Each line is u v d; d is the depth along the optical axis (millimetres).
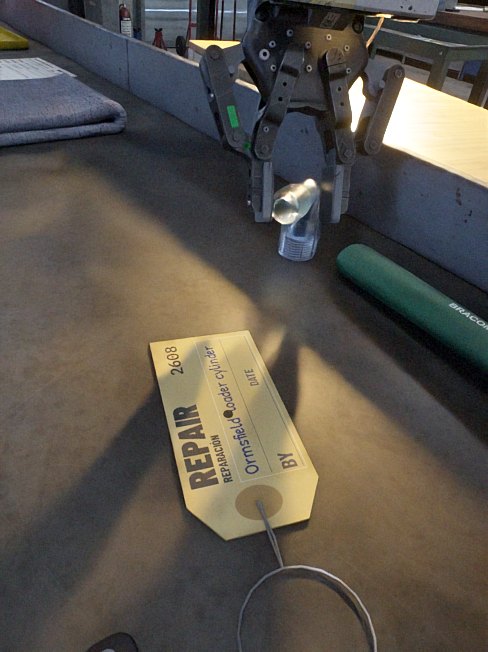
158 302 298
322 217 331
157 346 264
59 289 298
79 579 167
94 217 376
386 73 305
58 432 215
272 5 277
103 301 293
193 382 245
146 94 637
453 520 199
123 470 203
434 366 275
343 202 321
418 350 285
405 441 230
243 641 157
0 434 211
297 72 282
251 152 299
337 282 336
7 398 227
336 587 173
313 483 205
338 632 161
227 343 271
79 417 222
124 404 231
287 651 156
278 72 281
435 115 787
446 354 285
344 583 174
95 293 298
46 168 441
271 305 307
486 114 835
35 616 156
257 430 225
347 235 394
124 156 482
